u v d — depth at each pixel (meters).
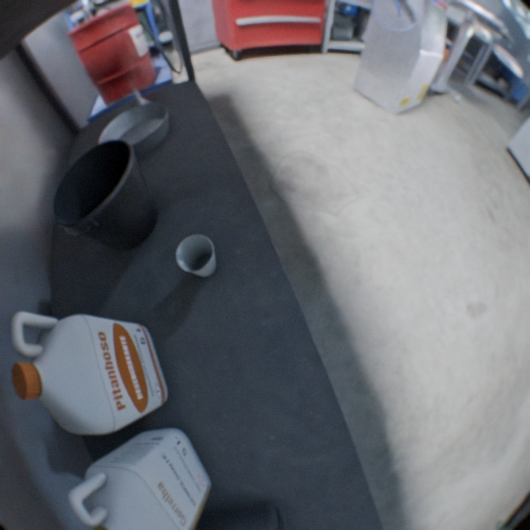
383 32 0.552
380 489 0.383
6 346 0.243
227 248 0.472
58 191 0.328
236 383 0.383
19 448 0.135
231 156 0.559
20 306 0.329
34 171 0.449
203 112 0.641
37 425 0.223
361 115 0.889
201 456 0.327
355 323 0.583
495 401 0.421
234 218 0.495
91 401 0.181
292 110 0.890
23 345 0.141
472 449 0.364
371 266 0.636
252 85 0.987
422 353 0.538
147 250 0.476
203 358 0.399
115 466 0.170
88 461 0.295
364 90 0.938
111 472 0.156
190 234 0.485
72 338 0.203
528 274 0.586
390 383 0.517
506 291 0.573
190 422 0.354
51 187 0.548
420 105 0.985
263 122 0.858
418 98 0.905
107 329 0.274
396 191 0.729
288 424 0.352
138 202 0.389
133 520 0.106
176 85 0.738
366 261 0.642
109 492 0.126
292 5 0.727
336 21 1.226
